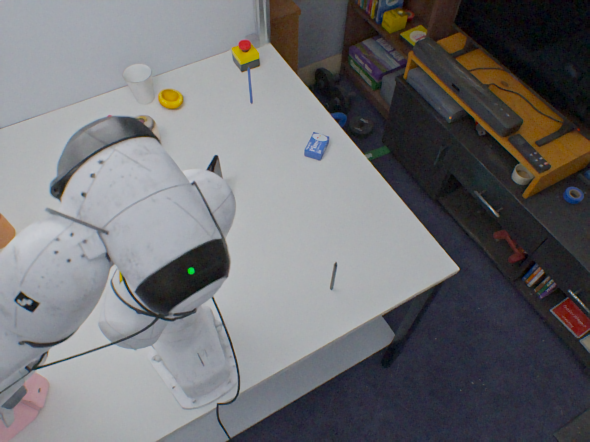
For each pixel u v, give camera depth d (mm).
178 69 1576
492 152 1857
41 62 1340
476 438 1773
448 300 2065
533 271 1922
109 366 1056
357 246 1226
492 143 1882
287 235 1241
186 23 1475
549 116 1771
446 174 2072
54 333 502
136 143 477
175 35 1487
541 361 1929
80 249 461
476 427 1793
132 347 741
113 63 1452
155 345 992
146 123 1330
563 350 1954
